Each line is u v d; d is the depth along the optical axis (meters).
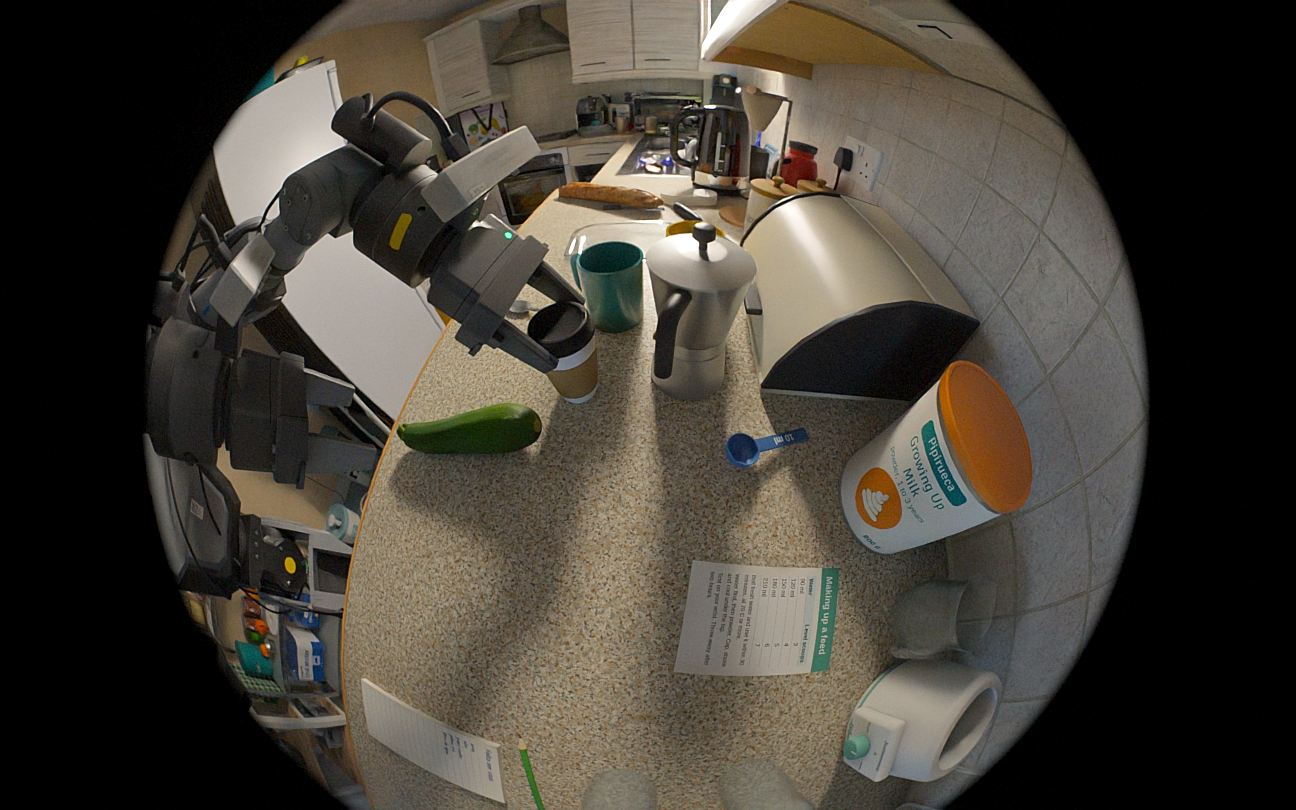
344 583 0.325
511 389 0.352
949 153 0.158
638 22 0.804
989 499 0.101
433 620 0.204
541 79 1.294
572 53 0.993
